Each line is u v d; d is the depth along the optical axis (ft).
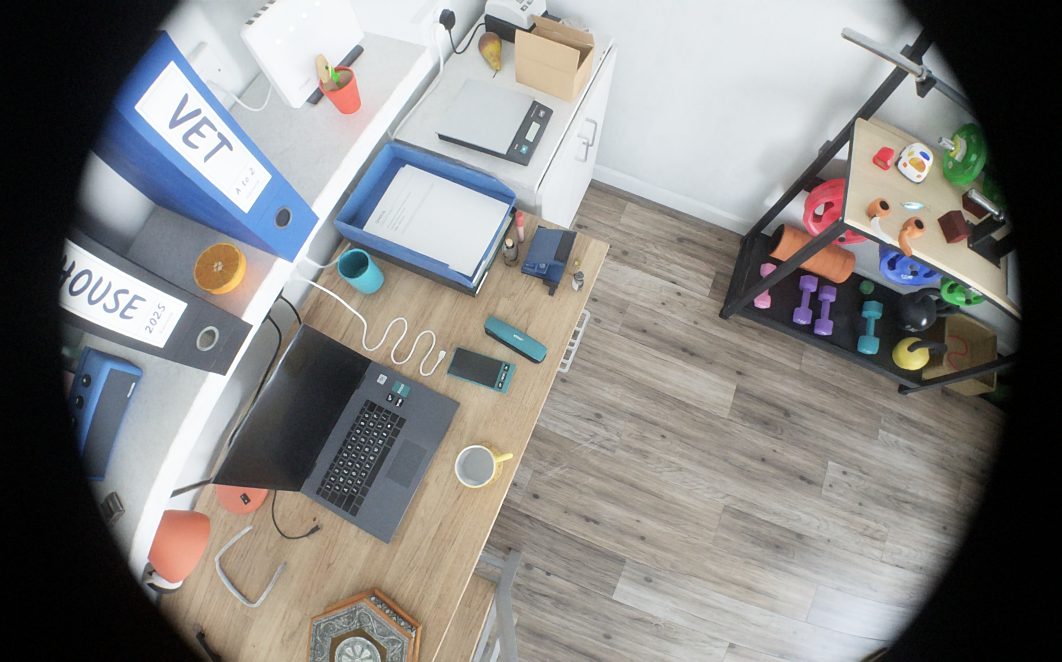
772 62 3.779
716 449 5.342
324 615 2.454
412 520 2.855
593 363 5.674
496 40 3.728
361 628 2.438
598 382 5.595
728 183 5.534
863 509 5.087
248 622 2.595
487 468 2.934
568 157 3.967
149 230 1.853
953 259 3.174
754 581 4.842
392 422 3.008
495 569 4.890
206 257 1.692
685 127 4.996
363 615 2.462
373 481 2.879
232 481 2.300
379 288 3.379
